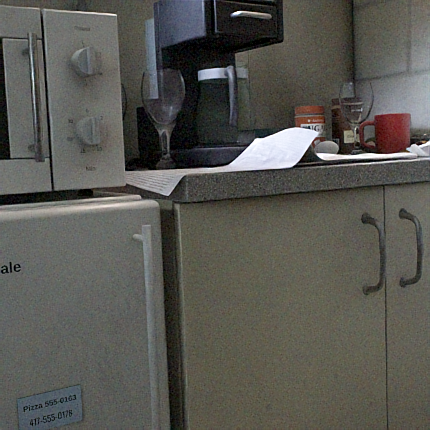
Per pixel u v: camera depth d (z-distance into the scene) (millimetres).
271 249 1043
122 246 897
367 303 1162
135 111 1506
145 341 925
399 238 1194
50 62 904
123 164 970
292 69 1733
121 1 1471
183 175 925
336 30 1804
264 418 1057
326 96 1800
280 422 1075
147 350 927
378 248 1167
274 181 1001
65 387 867
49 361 853
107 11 1455
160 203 998
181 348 983
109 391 900
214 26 1166
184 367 980
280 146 1057
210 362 996
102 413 897
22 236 825
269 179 995
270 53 1693
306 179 1033
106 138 954
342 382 1142
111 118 956
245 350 1029
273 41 1252
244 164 1099
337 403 1139
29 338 838
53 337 854
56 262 850
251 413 1043
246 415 1038
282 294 1060
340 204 1114
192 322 975
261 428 1055
